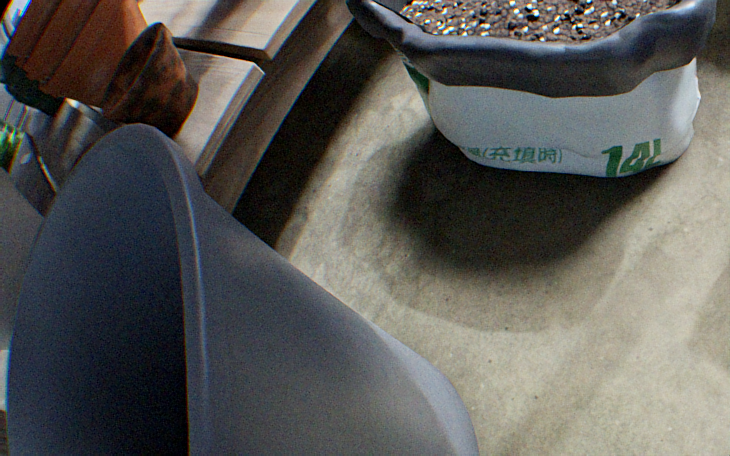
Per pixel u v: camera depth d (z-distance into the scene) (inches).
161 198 8.18
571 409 18.13
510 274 19.20
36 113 15.62
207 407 4.93
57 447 6.98
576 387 18.28
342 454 8.74
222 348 5.43
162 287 10.50
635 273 19.08
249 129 14.61
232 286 6.46
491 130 17.43
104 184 6.89
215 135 12.55
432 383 15.63
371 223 19.86
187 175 5.75
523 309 18.91
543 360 18.50
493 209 19.78
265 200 20.42
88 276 7.97
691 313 18.73
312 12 14.87
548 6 14.77
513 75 13.58
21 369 5.72
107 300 8.89
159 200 8.21
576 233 19.46
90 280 8.08
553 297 18.97
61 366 7.48
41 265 6.17
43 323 6.63
